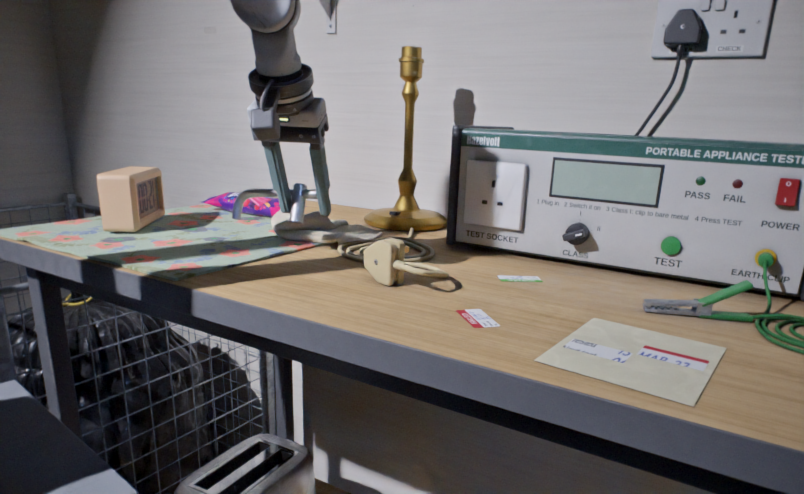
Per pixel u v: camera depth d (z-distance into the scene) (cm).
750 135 81.3
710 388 40.7
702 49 81.0
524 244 76.4
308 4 114.0
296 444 115.6
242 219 95.7
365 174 116.5
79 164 166.9
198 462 132.8
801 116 77.8
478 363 43.2
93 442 110.6
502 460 115.6
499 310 55.8
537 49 93.5
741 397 39.5
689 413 37.0
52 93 161.6
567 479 109.0
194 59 133.5
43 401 108.2
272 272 65.7
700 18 80.3
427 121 106.6
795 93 77.6
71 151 167.4
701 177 63.8
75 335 110.8
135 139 151.2
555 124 94.8
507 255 79.4
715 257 65.0
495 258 77.3
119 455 114.1
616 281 68.3
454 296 59.6
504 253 80.6
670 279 70.3
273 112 56.9
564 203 72.4
